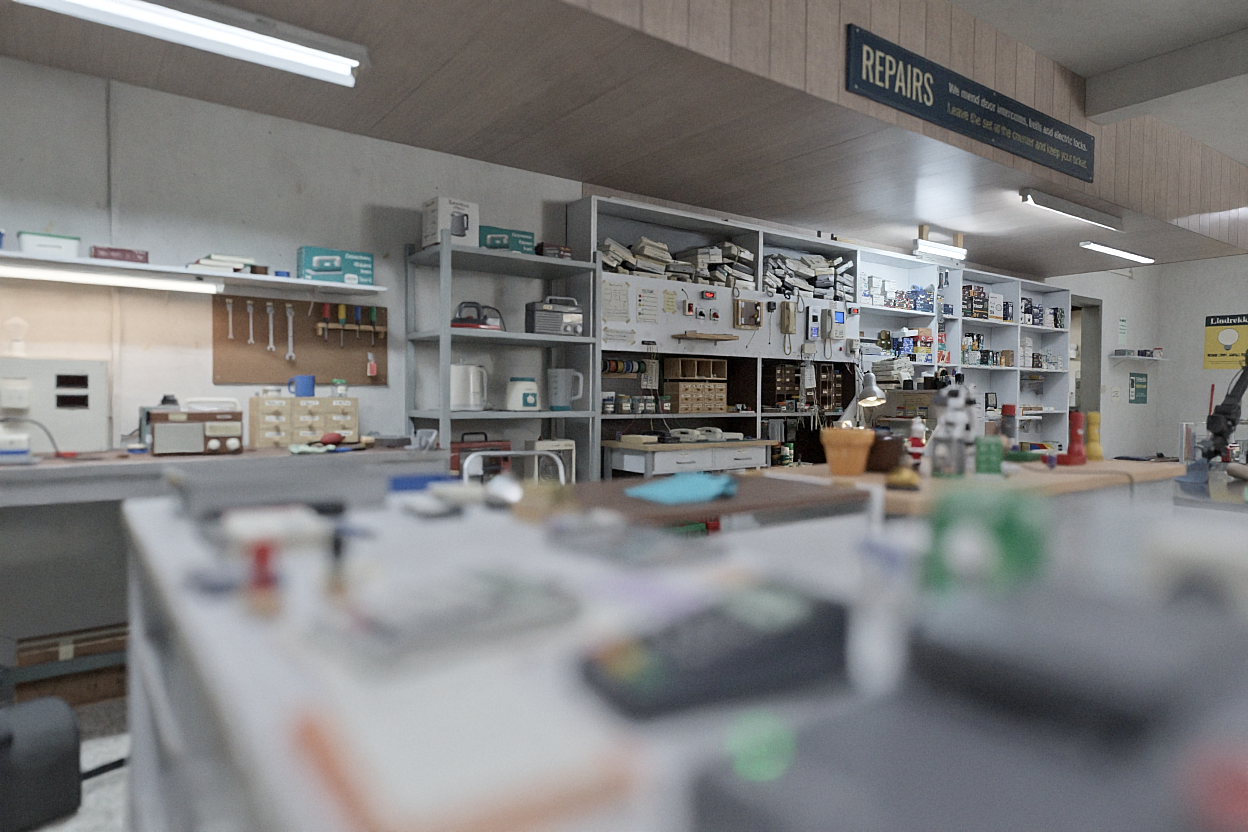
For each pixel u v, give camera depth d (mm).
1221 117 4886
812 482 1776
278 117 3225
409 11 2319
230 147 3119
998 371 6679
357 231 3426
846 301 5222
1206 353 8636
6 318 2712
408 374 3520
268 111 3161
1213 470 8589
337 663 491
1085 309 8136
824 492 1594
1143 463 2631
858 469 2103
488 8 2294
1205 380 8645
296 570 779
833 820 237
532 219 3961
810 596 496
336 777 335
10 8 2362
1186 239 5581
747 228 4558
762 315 4581
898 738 294
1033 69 3927
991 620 356
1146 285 8768
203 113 3061
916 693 337
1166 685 279
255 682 481
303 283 3071
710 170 3907
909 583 605
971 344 6290
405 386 3538
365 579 736
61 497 2285
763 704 451
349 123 3284
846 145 3508
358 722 374
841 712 317
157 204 2972
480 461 2999
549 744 352
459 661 496
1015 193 4328
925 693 337
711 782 263
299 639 539
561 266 3584
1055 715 318
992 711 315
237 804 483
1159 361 8996
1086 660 304
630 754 387
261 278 2973
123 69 2781
